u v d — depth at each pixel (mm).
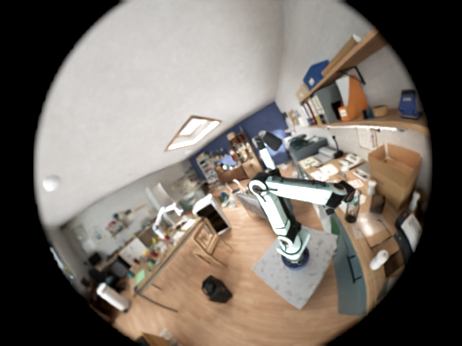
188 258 1419
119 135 758
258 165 3916
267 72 1199
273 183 249
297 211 1390
